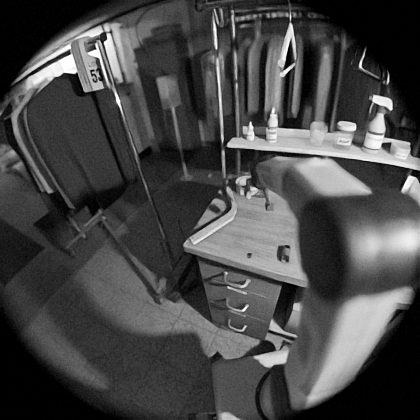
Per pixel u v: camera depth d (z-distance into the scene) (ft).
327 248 0.500
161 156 12.347
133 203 8.692
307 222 0.611
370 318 0.535
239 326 3.848
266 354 1.691
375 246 0.428
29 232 8.005
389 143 2.438
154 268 5.890
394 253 0.420
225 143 12.169
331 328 0.570
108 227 6.809
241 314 3.419
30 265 6.478
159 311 4.848
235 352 3.942
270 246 2.387
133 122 11.099
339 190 0.655
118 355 4.094
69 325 4.706
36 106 2.608
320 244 0.532
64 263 6.413
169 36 8.511
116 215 8.164
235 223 2.767
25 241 7.527
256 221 2.747
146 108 12.967
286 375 0.946
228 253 2.384
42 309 5.088
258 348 3.940
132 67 11.463
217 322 4.226
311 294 0.696
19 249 7.179
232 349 3.996
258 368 1.600
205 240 2.590
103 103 3.684
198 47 9.363
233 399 1.436
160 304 4.992
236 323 3.808
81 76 2.659
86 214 8.496
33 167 3.602
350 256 0.433
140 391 3.504
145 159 12.301
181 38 9.038
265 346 3.950
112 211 8.421
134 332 4.488
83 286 5.632
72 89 3.039
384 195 0.505
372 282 0.437
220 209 3.043
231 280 2.826
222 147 3.520
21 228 8.319
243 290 2.862
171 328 4.492
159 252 6.349
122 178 4.584
